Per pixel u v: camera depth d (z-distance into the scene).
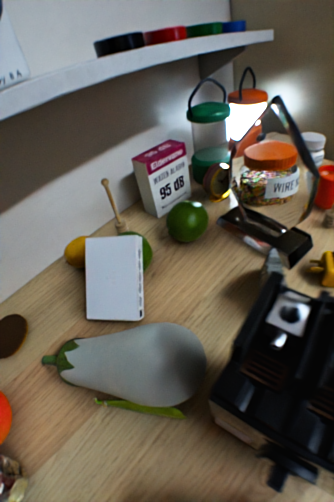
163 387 0.177
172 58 0.262
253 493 0.162
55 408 0.235
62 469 0.193
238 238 0.370
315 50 0.401
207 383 0.233
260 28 0.437
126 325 0.296
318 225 0.361
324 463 0.088
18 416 0.232
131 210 0.471
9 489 0.162
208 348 0.259
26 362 0.278
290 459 0.113
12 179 0.302
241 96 0.434
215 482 0.173
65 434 0.215
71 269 0.382
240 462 0.180
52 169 0.339
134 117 0.406
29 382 0.259
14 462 0.186
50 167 0.336
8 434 0.219
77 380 0.219
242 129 0.488
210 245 0.369
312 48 0.402
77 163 0.365
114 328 0.295
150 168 0.371
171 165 0.398
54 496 0.176
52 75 0.181
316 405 0.114
